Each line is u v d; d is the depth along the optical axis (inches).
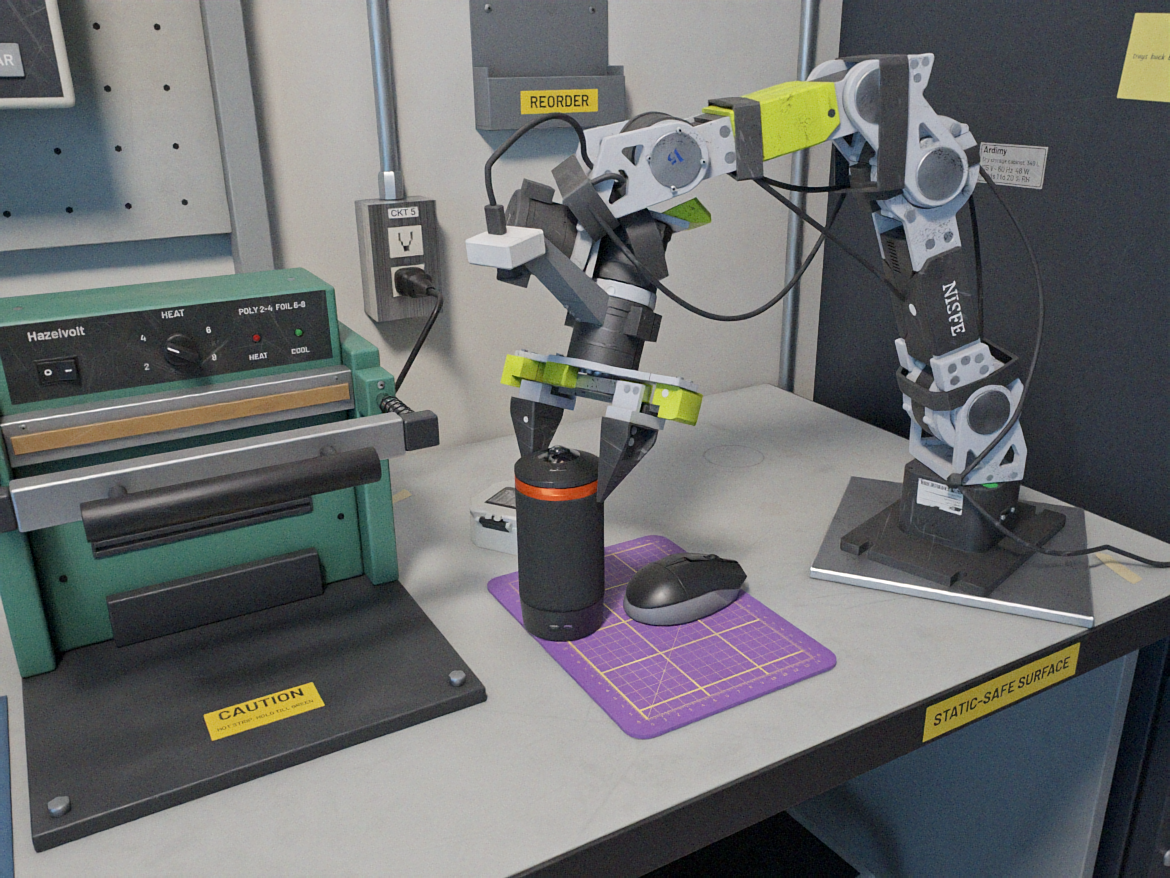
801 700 26.48
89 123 33.01
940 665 27.94
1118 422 38.13
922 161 27.99
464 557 34.30
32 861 21.49
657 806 22.78
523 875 20.94
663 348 48.95
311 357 29.07
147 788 22.87
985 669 27.75
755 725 25.50
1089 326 38.44
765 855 44.81
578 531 27.74
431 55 39.04
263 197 35.65
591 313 27.38
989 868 42.90
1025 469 42.19
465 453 43.42
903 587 31.49
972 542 32.56
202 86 34.33
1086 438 39.43
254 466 23.71
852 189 29.84
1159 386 36.48
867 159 29.19
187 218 35.34
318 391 28.60
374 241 38.35
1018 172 39.87
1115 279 37.19
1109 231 37.05
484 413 45.04
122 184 34.02
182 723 25.10
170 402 26.77
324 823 22.40
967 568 31.70
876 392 48.91
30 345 25.38
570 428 46.24
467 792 23.28
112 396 26.71
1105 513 39.32
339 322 31.96
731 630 29.48
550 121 40.71
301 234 38.62
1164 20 34.01
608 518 37.10
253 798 23.20
